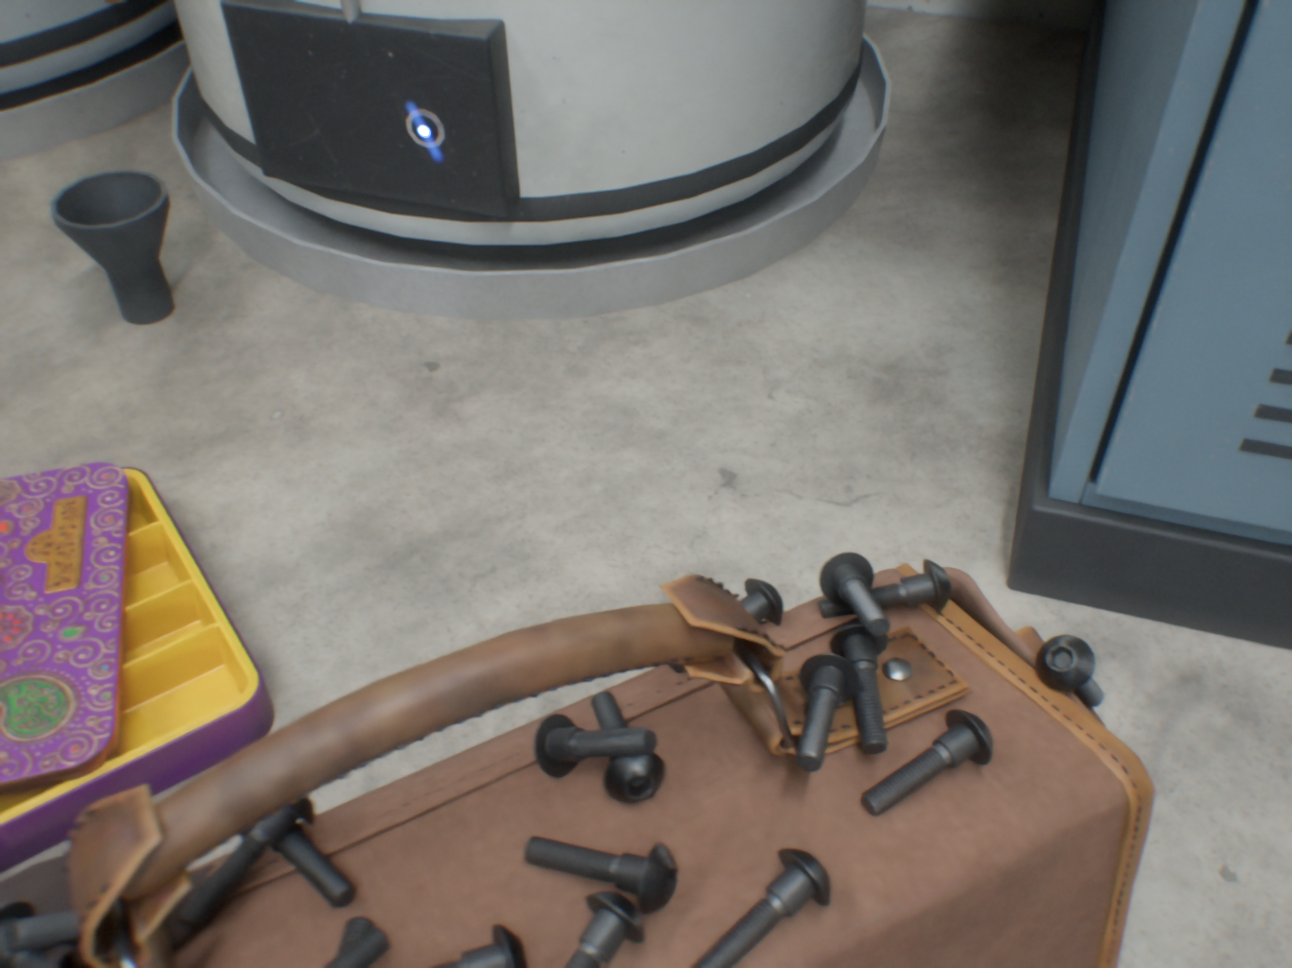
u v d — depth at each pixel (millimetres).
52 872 349
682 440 952
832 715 366
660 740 385
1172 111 605
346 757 292
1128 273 669
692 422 967
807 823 360
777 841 355
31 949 310
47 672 733
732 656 344
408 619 826
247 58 966
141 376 1012
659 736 387
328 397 992
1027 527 798
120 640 757
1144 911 675
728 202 1096
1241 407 686
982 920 365
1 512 829
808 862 330
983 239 1150
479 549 871
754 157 1069
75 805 697
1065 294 950
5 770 684
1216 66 586
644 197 1035
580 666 314
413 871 357
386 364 1022
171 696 777
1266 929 668
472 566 859
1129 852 391
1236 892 683
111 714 711
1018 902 371
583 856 344
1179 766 741
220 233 1165
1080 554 799
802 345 1037
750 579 419
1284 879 688
